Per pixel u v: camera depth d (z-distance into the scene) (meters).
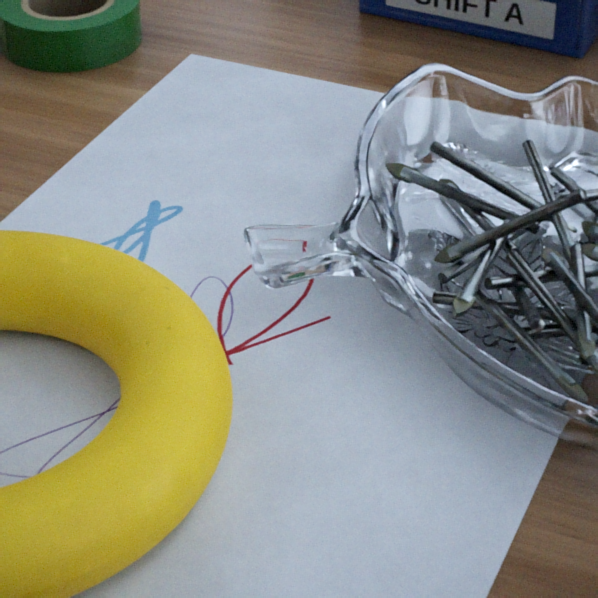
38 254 0.422
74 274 0.416
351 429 0.403
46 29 0.577
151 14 0.633
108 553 0.339
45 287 0.418
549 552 0.363
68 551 0.333
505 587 0.353
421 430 0.402
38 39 0.579
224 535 0.369
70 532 0.333
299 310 0.449
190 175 0.517
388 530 0.370
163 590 0.353
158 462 0.350
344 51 0.600
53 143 0.538
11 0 0.602
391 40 0.609
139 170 0.520
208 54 0.599
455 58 0.594
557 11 0.587
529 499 0.378
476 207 0.470
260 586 0.354
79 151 0.533
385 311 0.448
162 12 0.635
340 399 0.413
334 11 0.634
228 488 0.383
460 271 0.449
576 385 0.402
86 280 0.414
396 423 0.404
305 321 0.444
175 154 0.530
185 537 0.368
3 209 0.500
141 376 0.377
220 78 0.580
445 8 0.610
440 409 0.409
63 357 0.430
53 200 0.504
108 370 0.425
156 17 0.630
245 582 0.355
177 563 0.361
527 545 0.365
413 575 0.357
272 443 0.398
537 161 0.476
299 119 0.551
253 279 0.463
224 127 0.546
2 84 0.579
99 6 0.617
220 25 0.622
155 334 0.389
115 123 0.550
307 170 0.519
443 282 0.447
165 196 0.505
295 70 0.586
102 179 0.516
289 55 0.597
